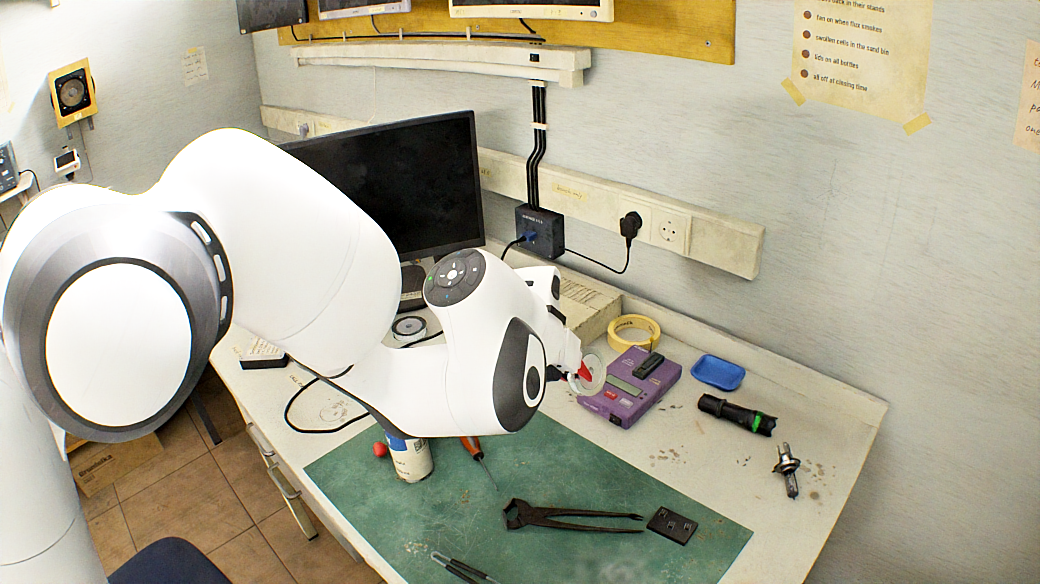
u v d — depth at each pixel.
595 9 0.710
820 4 0.640
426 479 0.795
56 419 0.159
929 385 0.736
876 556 0.917
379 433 0.880
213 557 1.438
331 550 1.505
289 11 1.383
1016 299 0.579
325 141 1.002
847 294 0.802
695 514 0.710
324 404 0.945
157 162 1.890
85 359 0.159
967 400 0.687
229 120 2.073
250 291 0.284
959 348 0.677
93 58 1.519
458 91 1.262
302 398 0.959
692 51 0.808
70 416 0.161
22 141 1.397
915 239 0.682
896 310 0.744
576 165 1.110
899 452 0.816
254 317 0.302
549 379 0.689
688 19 0.786
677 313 1.047
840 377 0.864
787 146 0.782
